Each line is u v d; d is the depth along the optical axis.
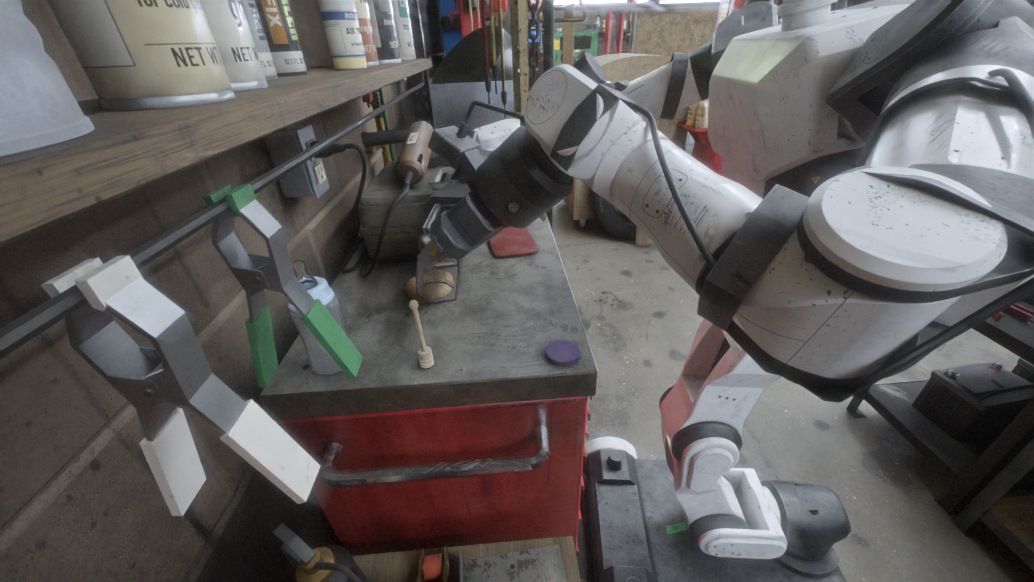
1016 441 1.115
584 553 1.245
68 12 0.199
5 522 0.280
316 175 0.669
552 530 0.781
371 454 0.624
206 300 0.487
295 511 0.651
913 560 1.197
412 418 0.588
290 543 0.499
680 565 1.057
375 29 0.687
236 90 0.306
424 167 0.805
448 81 1.373
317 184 0.677
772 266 0.223
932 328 0.244
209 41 0.238
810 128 0.447
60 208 0.129
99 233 0.362
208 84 0.237
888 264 0.178
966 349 1.974
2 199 0.114
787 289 0.216
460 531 0.759
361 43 0.555
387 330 0.656
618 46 5.030
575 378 0.564
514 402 0.585
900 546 1.231
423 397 0.562
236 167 0.559
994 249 0.171
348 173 0.978
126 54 0.209
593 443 1.371
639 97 0.777
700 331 0.837
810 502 1.001
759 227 0.228
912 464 1.462
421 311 0.700
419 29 0.949
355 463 0.633
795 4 0.478
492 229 0.448
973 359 1.913
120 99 0.220
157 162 0.167
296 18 0.762
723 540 0.968
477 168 0.445
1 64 0.126
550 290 0.746
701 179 0.271
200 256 0.482
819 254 0.199
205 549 0.463
